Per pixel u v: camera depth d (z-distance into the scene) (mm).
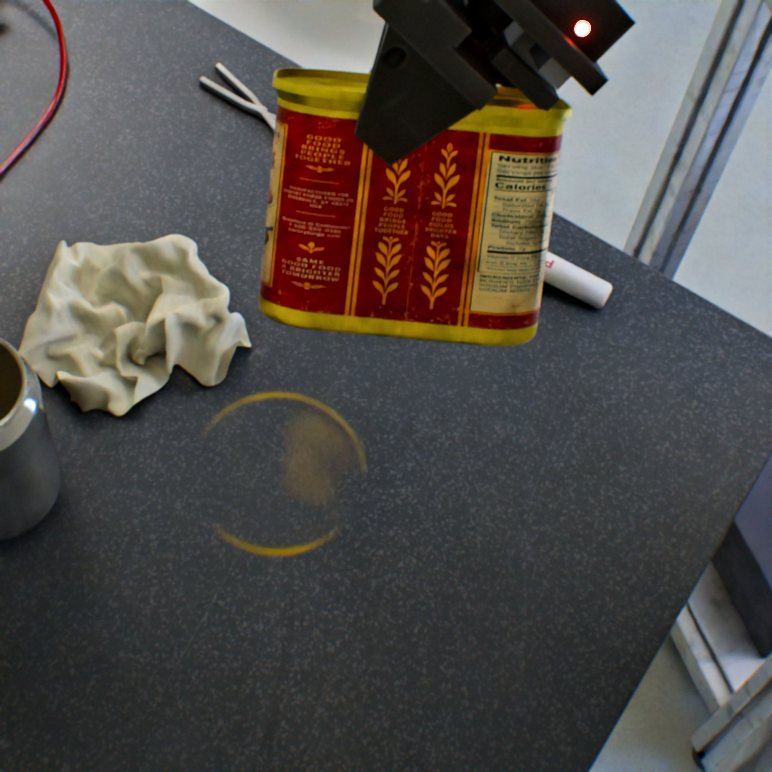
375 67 472
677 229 1390
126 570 795
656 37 2211
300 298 515
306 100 501
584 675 782
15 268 887
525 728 766
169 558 800
